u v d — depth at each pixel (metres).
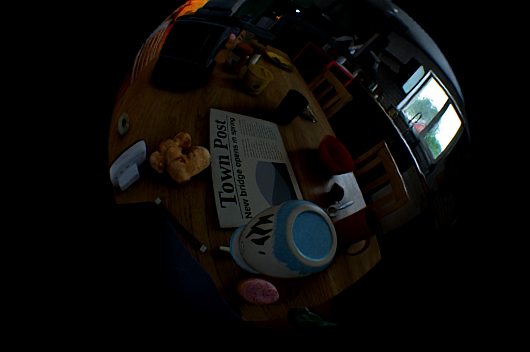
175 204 0.207
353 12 2.406
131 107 0.202
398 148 1.720
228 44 0.710
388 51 2.379
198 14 0.205
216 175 0.285
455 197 1.012
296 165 0.451
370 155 0.895
